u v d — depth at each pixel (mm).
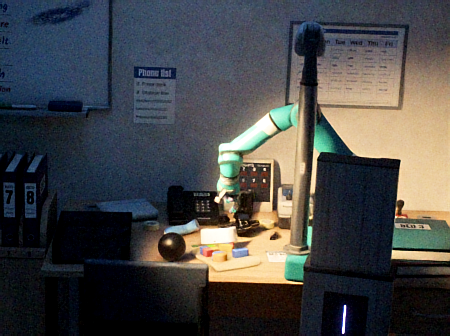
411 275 3378
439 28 3838
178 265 3235
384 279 2864
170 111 3905
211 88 3885
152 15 3801
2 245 3735
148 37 3824
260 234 3700
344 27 3826
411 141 3963
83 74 3845
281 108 3056
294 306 3970
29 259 3711
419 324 3410
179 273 3241
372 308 2898
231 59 3855
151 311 3299
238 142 3094
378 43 3847
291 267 3012
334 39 3838
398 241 3401
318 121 3026
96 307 3296
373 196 2822
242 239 3643
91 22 3789
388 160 2845
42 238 3724
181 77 3871
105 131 3925
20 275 3728
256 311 3973
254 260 3409
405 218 3627
